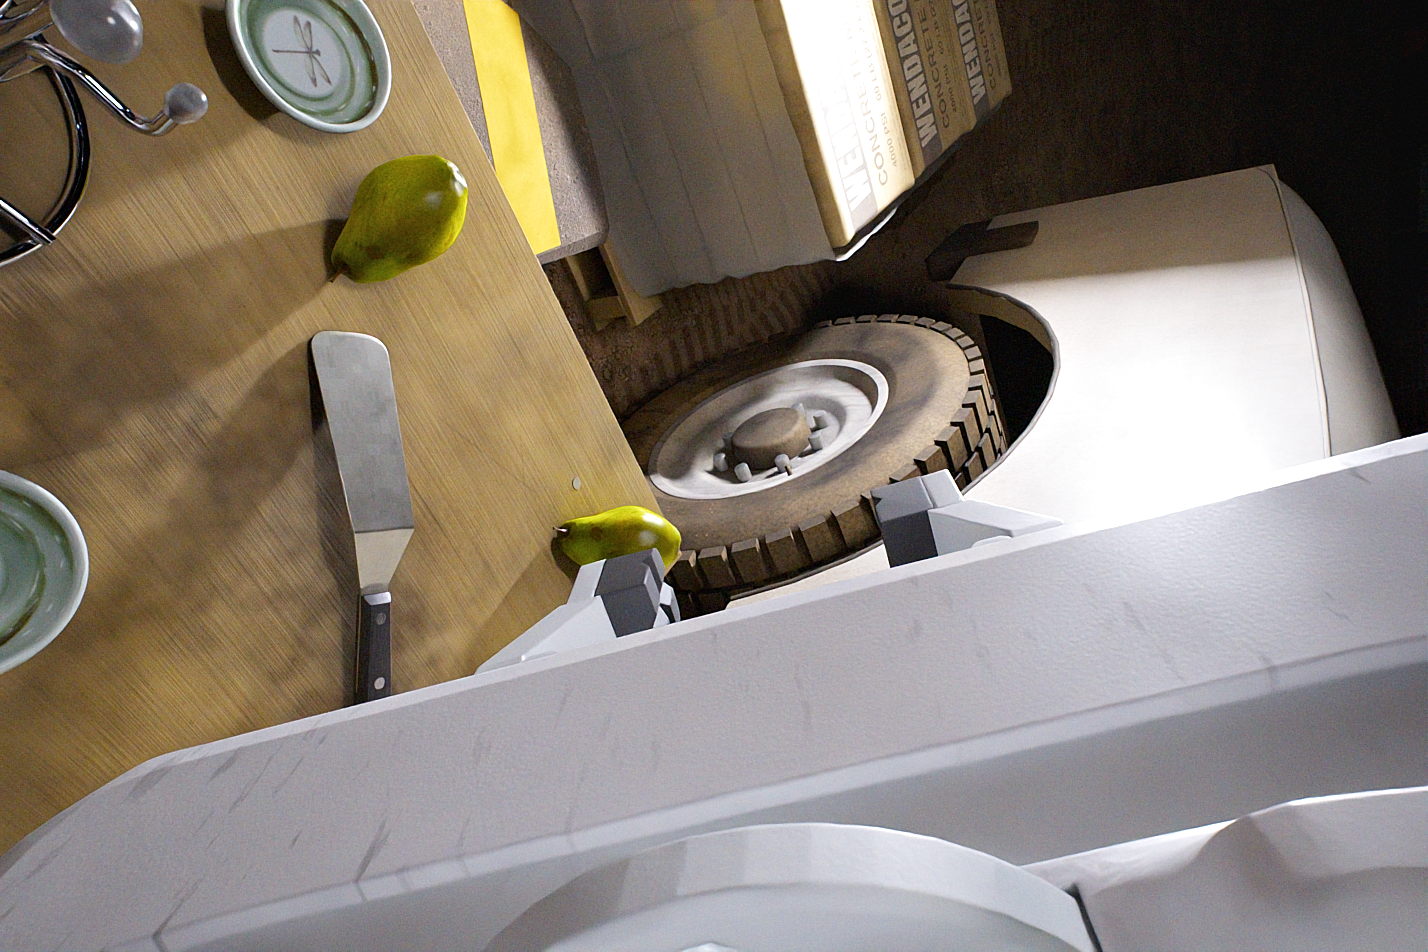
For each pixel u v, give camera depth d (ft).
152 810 0.392
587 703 0.369
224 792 0.388
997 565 0.374
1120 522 0.378
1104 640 0.314
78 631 1.483
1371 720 0.262
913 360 5.363
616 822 0.302
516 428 2.225
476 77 4.214
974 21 6.729
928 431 4.655
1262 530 0.344
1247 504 0.362
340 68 1.846
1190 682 0.284
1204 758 0.266
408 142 2.003
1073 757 0.281
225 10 1.633
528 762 0.345
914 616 0.358
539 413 2.287
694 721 0.338
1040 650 0.318
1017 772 0.282
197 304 1.639
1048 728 0.287
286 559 1.758
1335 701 0.272
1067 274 5.601
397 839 0.326
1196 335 4.487
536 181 4.490
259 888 0.324
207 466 1.645
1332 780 0.248
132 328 1.554
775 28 4.632
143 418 1.563
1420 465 0.353
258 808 0.370
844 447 4.899
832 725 0.314
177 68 1.629
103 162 1.533
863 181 5.217
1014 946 0.204
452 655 2.059
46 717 1.453
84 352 1.499
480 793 0.337
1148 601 0.326
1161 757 0.271
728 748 0.319
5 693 1.418
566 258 5.937
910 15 5.804
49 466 1.458
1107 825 0.255
